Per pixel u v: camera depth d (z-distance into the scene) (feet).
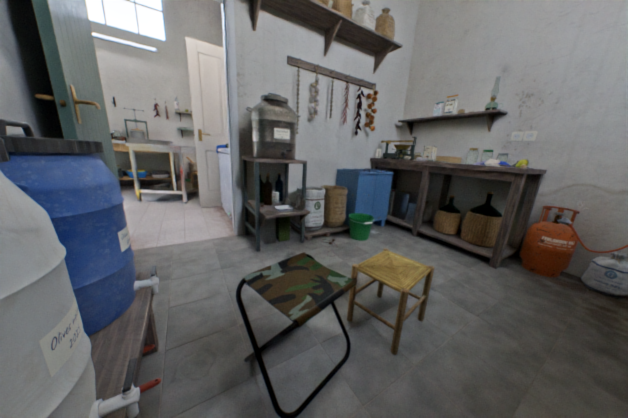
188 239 6.624
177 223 7.898
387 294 4.591
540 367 3.144
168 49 13.483
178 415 2.316
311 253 6.234
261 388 2.626
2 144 0.872
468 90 7.738
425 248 7.116
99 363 1.640
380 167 10.113
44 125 3.116
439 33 8.404
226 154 7.757
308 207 7.109
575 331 3.890
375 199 8.387
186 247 6.101
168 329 3.373
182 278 4.678
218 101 9.428
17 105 2.632
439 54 8.473
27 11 3.000
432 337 3.552
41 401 0.891
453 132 8.288
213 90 9.228
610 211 5.360
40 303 0.885
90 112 3.636
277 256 5.928
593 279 5.203
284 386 2.665
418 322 3.859
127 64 12.684
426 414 2.470
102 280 1.839
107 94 12.543
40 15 2.529
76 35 3.422
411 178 10.004
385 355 3.173
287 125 5.772
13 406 0.806
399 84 9.490
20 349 0.818
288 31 6.529
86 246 1.708
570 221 5.325
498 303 4.534
